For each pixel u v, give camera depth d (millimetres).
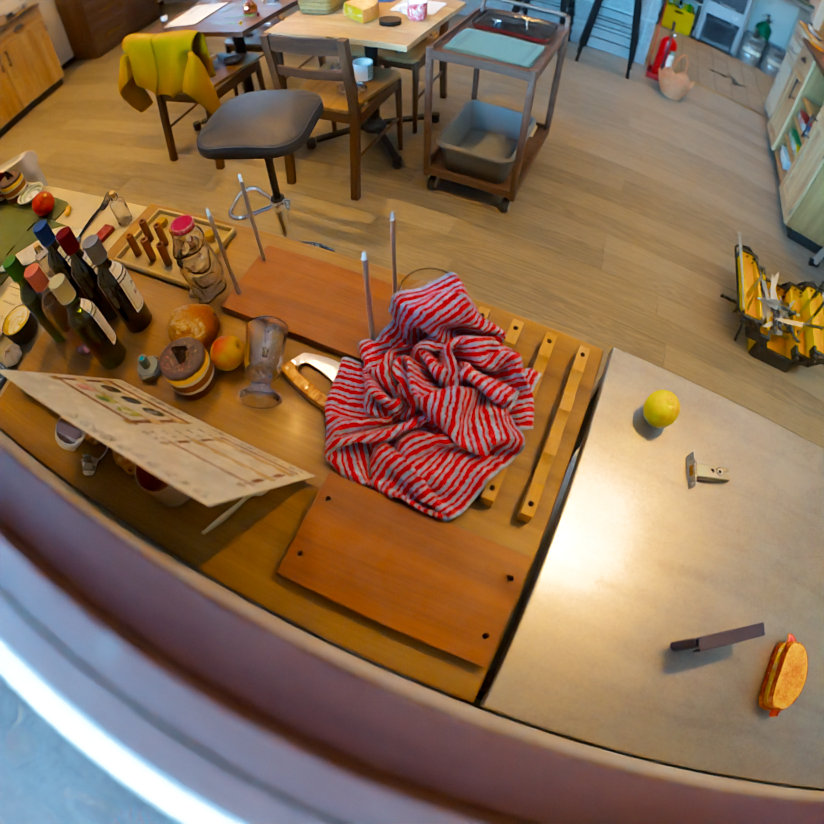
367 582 720
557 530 763
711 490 785
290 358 914
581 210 2203
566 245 2100
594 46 3080
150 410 759
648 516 769
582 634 695
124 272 827
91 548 250
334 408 838
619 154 2425
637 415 845
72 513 259
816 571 712
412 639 715
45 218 1150
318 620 726
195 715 196
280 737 197
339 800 182
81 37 3086
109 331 850
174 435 688
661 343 1892
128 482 813
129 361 916
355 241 2097
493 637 686
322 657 232
